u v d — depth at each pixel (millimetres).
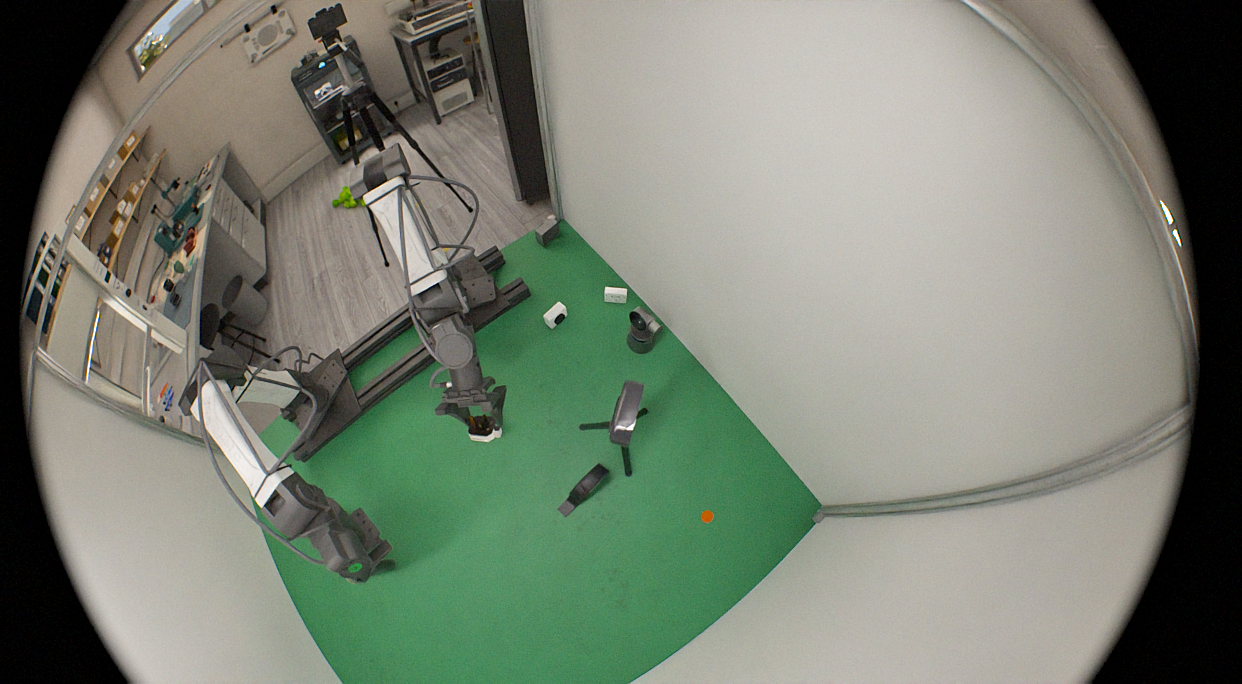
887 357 356
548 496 691
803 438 613
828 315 411
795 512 672
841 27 182
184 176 1291
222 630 250
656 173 533
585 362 808
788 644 364
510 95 1324
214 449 560
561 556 642
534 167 1742
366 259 1861
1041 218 124
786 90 273
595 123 571
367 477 685
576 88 541
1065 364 138
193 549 316
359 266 1842
